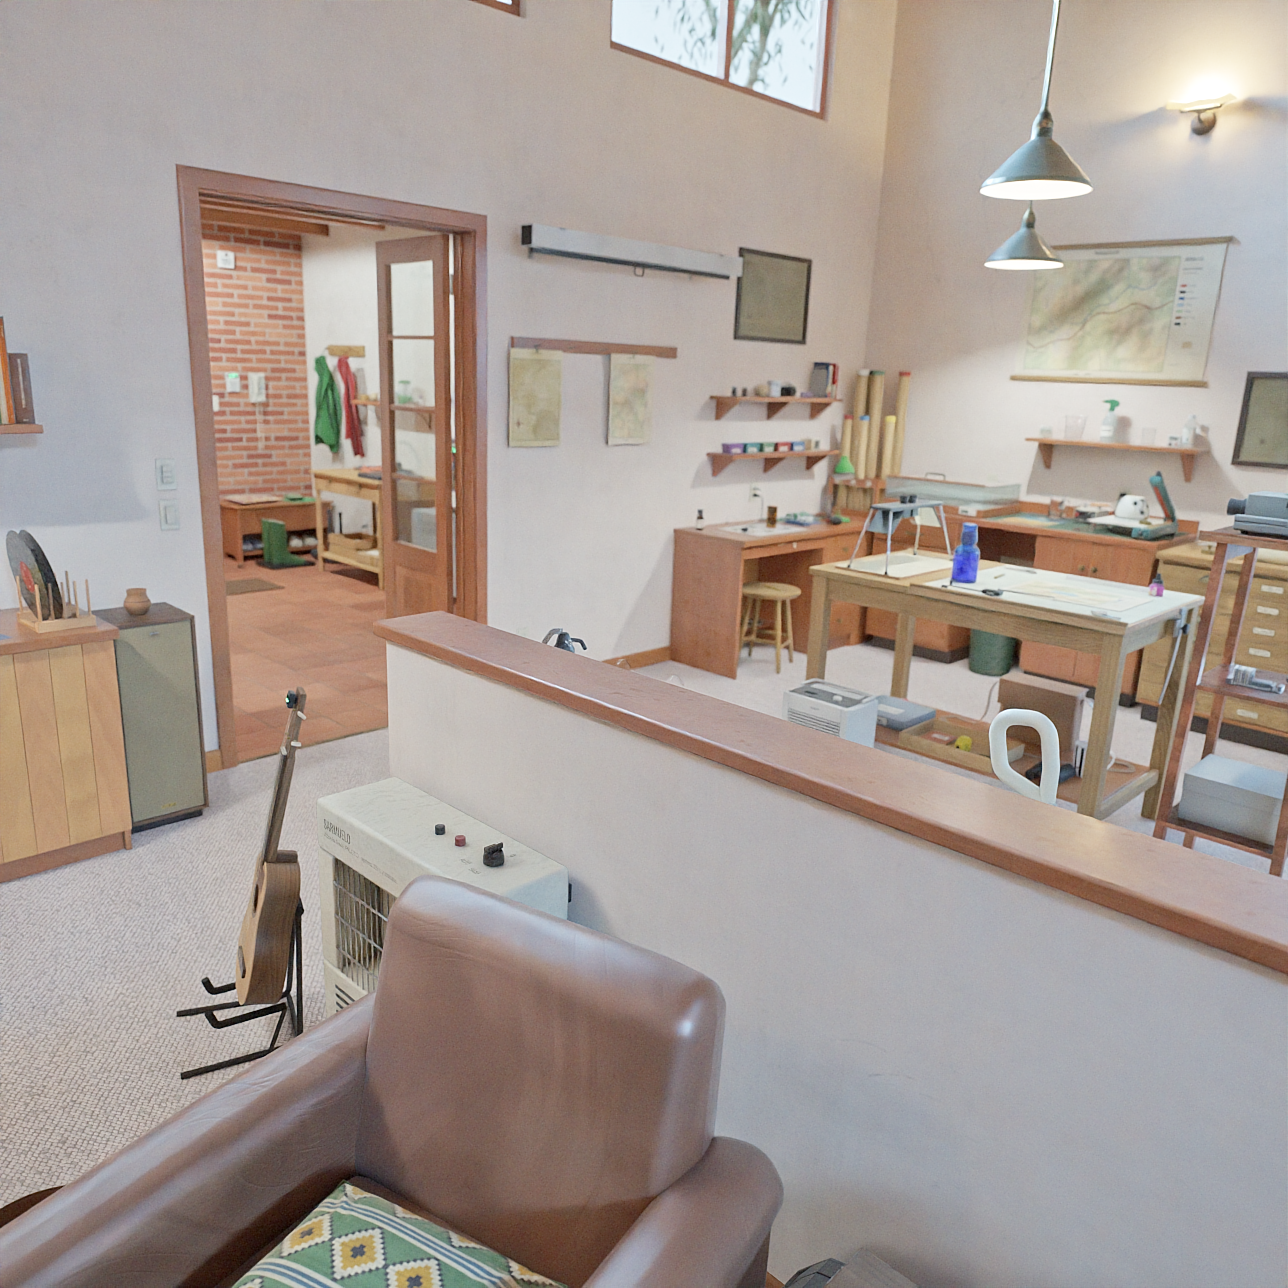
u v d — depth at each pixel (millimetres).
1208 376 5456
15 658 3105
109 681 3314
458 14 4267
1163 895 1246
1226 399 5414
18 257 3345
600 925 2022
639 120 5070
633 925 1952
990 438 6350
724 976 1801
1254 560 3450
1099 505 5802
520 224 4700
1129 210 5596
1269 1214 1219
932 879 1472
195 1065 2453
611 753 1918
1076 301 5859
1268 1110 1202
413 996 1570
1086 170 5716
